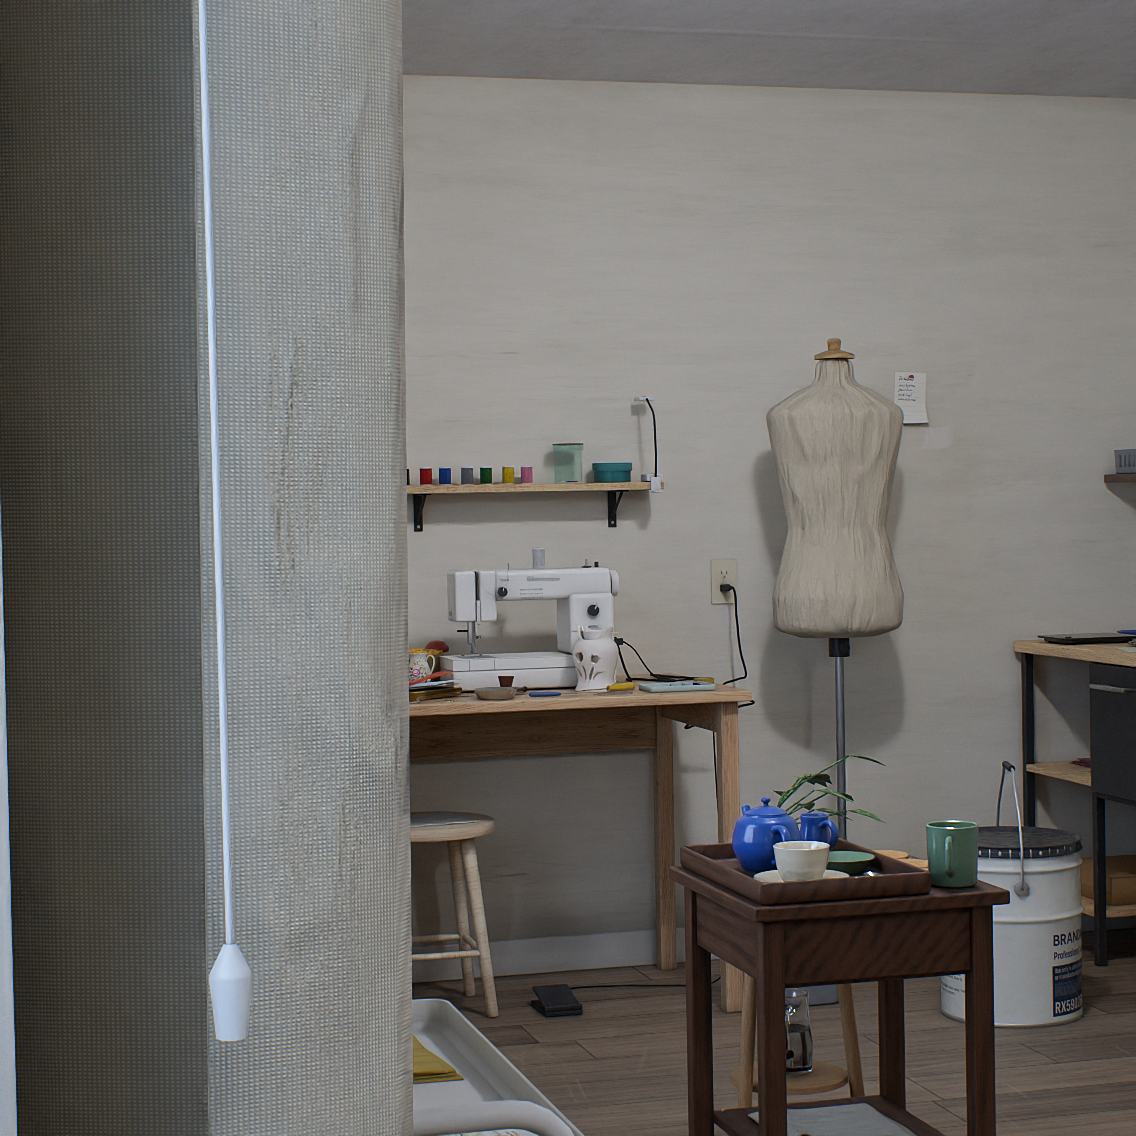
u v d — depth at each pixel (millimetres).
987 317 5963
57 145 851
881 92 5869
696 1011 3698
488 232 5598
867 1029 4997
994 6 4889
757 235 5787
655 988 5461
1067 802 6057
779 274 5805
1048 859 4979
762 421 5801
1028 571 6011
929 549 5933
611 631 5214
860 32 5134
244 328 798
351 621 819
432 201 5558
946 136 5921
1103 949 5614
